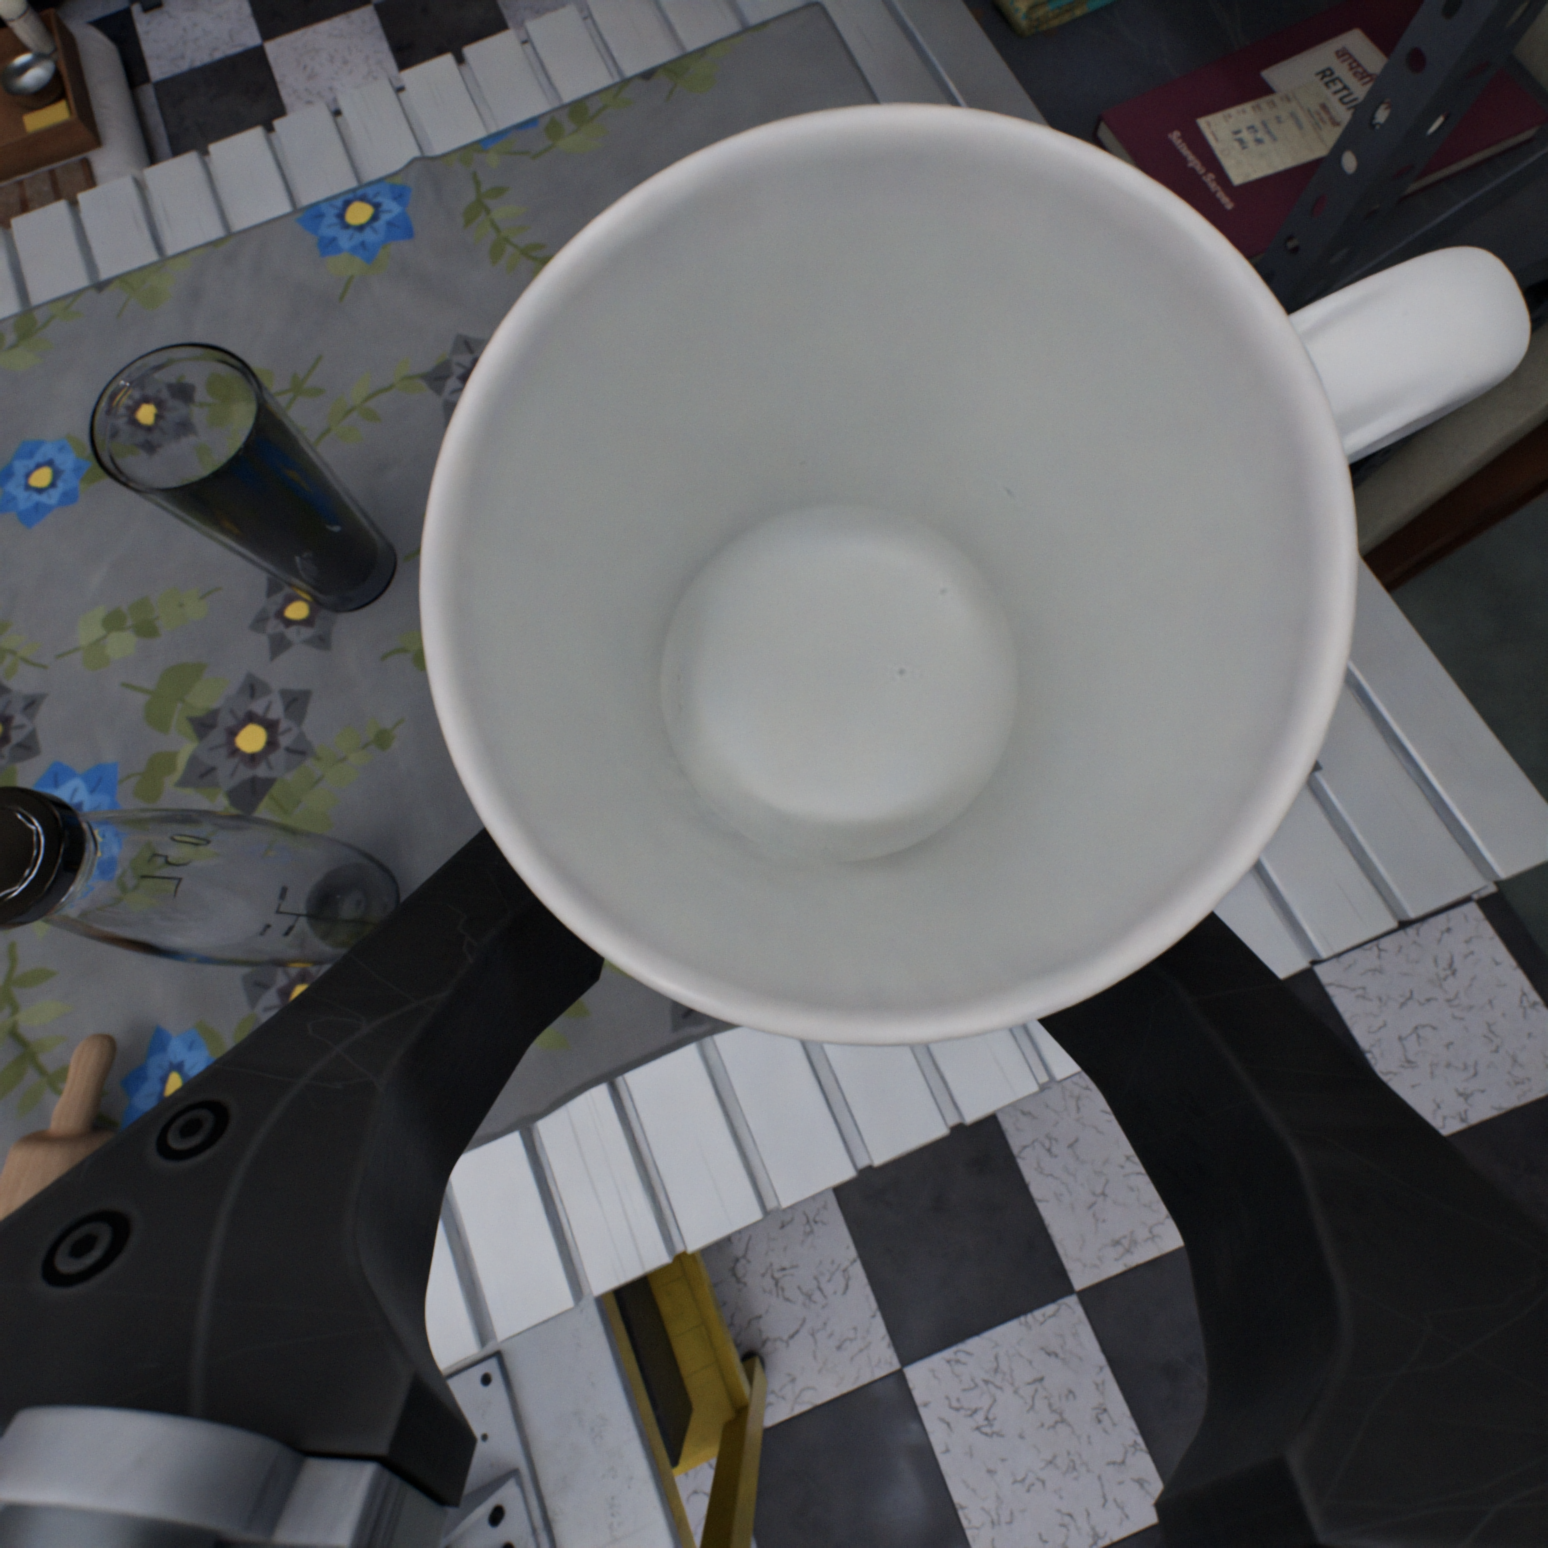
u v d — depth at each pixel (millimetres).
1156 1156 94
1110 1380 978
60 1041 444
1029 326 83
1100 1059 103
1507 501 896
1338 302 70
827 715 158
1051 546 115
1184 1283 998
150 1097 433
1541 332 737
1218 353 69
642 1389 627
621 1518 573
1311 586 67
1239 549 76
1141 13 707
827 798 159
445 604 70
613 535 106
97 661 502
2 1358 57
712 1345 892
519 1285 399
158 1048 439
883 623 157
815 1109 410
